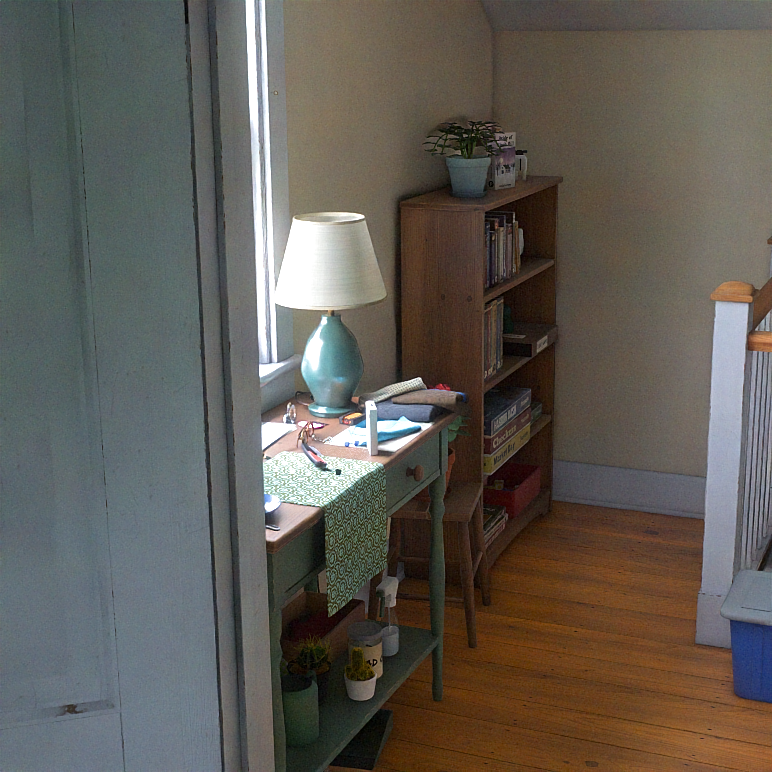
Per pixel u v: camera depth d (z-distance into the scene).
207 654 1.618
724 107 4.614
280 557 2.696
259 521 1.750
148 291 1.493
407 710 3.624
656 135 4.727
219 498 1.650
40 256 1.457
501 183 4.427
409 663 3.466
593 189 4.861
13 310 1.462
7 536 1.520
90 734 1.601
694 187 4.718
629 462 5.055
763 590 3.703
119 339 1.497
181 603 1.593
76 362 1.502
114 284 1.481
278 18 3.389
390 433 3.229
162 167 1.465
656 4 4.525
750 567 4.430
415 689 3.737
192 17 1.497
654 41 4.653
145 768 1.632
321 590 3.974
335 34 3.725
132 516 1.551
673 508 5.012
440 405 3.389
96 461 1.527
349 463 3.060
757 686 3.623
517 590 4.372
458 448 4.297
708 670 3.820
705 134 4.660
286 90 3.500
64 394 1.503
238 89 1.602
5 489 1.506
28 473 1.509
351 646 3.343
